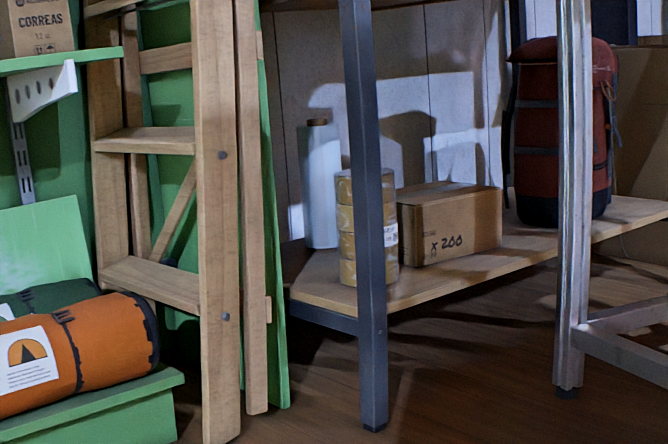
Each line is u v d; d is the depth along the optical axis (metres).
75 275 1.528
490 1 1.991
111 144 1.406
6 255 1.461
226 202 1.203
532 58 1.524
